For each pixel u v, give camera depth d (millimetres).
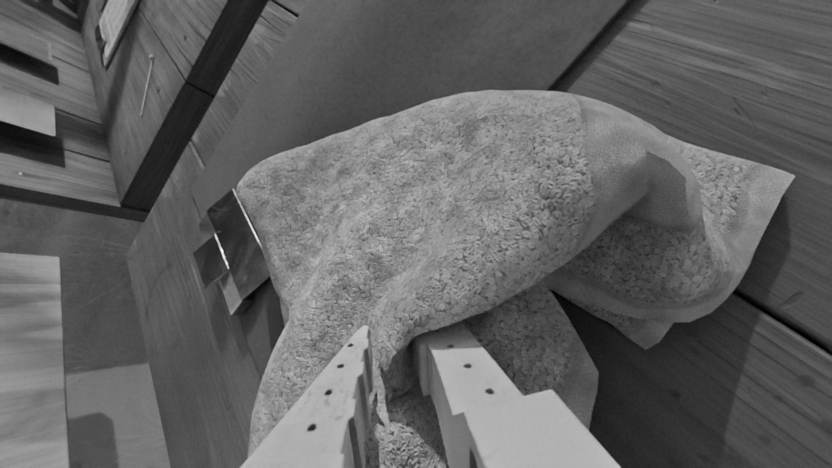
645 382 104
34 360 244
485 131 107
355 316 123
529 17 146
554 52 136
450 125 127
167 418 252
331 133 205
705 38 112
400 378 93
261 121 254
